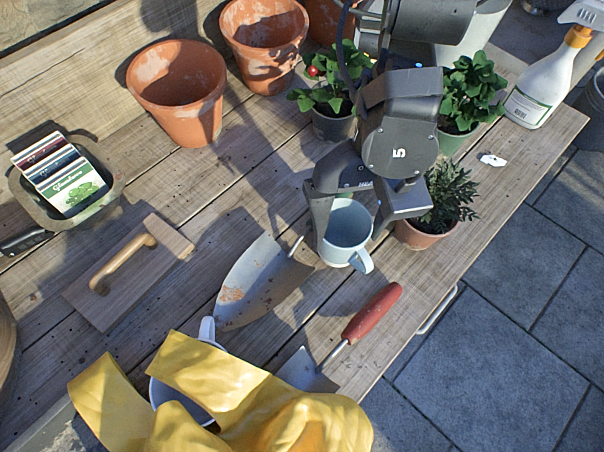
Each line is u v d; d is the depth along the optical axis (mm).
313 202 428
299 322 567
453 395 1346
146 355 542
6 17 527
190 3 657
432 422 1313
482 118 595
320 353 548
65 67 572
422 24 277
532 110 706
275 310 574
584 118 759
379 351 552
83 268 594
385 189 361
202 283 589
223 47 773
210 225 633
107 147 696
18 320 557
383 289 571
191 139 672
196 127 643
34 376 525
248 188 667
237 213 644
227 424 435
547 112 699
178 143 695
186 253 602
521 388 1363
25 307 566
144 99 585
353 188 421
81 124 650
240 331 559
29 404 510
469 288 1521
